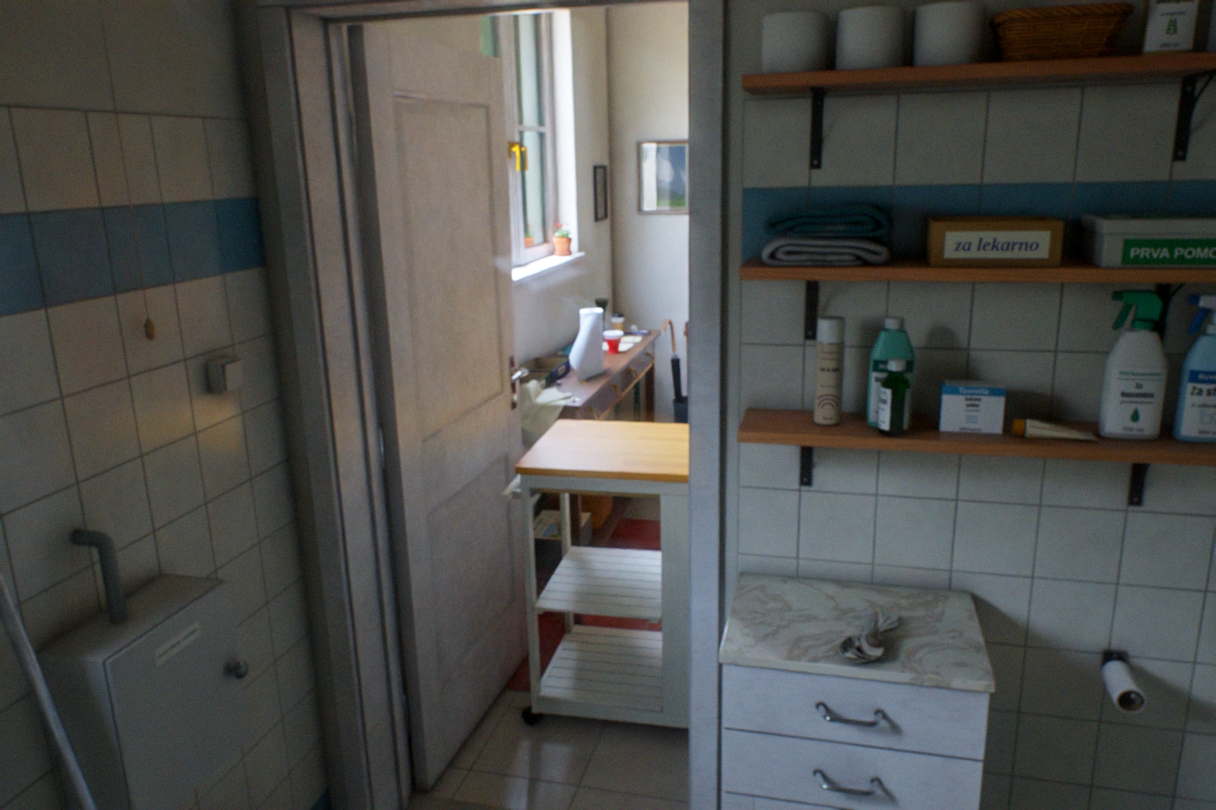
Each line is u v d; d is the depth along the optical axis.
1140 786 1.838
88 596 1.582
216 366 1.846
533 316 3.816
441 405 2.531
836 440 1.639
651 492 2.569
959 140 1.621
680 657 2.683
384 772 2.406
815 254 1.590
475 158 2.663
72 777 1.412
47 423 1.486
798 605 1.781
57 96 1.483
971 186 1.635
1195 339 1.608
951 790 1.585
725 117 1.712
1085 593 1.768
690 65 1.704
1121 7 1.384
